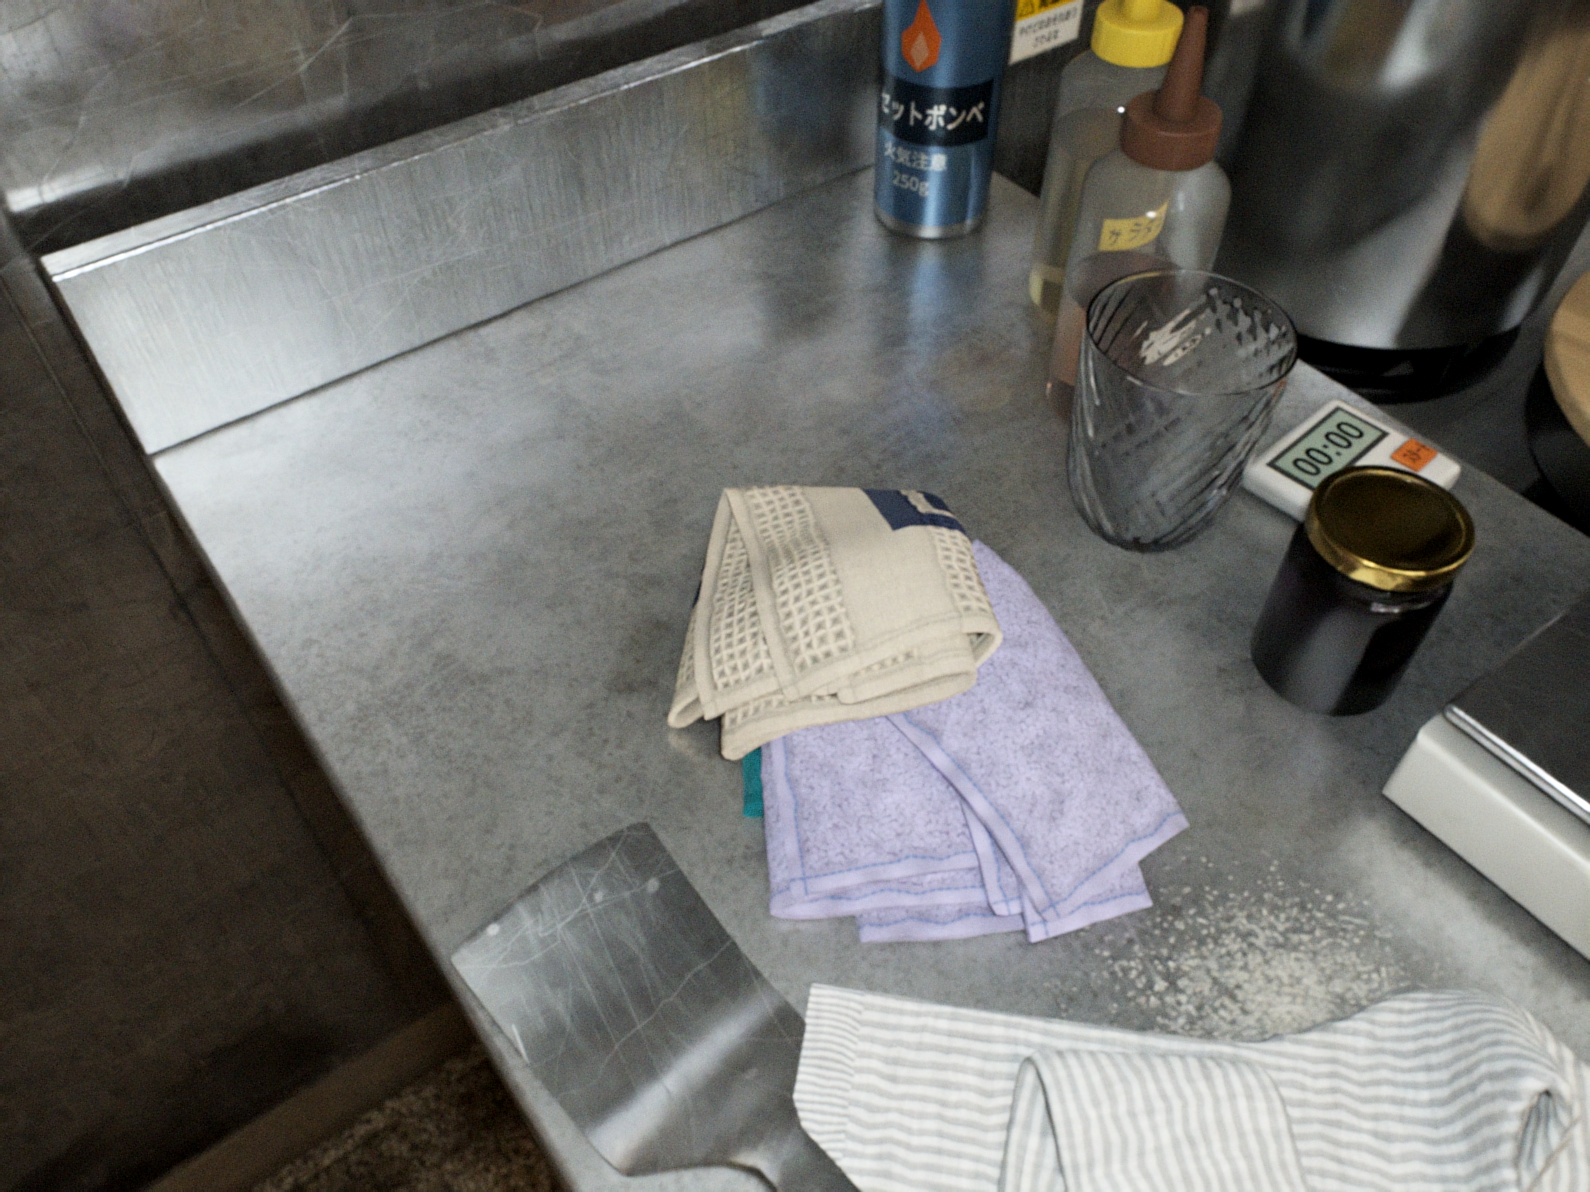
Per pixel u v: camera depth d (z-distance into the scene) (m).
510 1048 0.399
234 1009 0.949
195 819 0.802
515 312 0.659
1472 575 0.534
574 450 0.587
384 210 0.580
